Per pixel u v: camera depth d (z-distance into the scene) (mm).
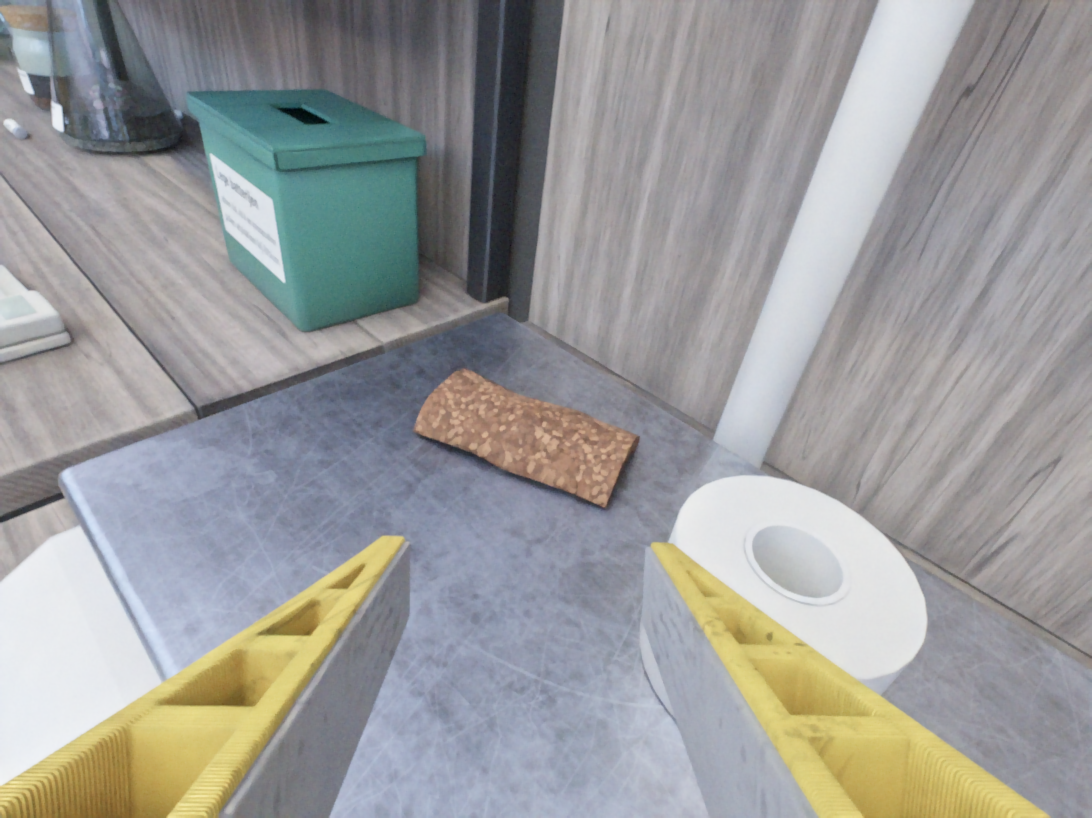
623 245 458
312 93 557
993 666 203
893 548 172
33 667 194
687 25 364
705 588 85
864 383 367
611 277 478
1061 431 306
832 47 315
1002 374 315
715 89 366
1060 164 270
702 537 167
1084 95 257
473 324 346
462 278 625
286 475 234
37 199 660
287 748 51
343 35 615
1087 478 306
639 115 408
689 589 82
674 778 162
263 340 492
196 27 849
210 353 469
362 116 510
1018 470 326
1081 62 254
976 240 302
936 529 369
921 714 185
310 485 231
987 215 295
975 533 354
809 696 63
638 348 485
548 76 480
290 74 717
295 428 256
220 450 241
